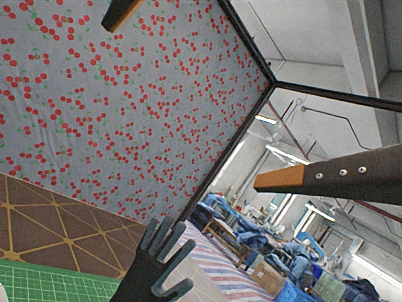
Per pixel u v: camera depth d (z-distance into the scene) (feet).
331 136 19.308
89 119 3.004
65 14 2.509
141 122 3.410
